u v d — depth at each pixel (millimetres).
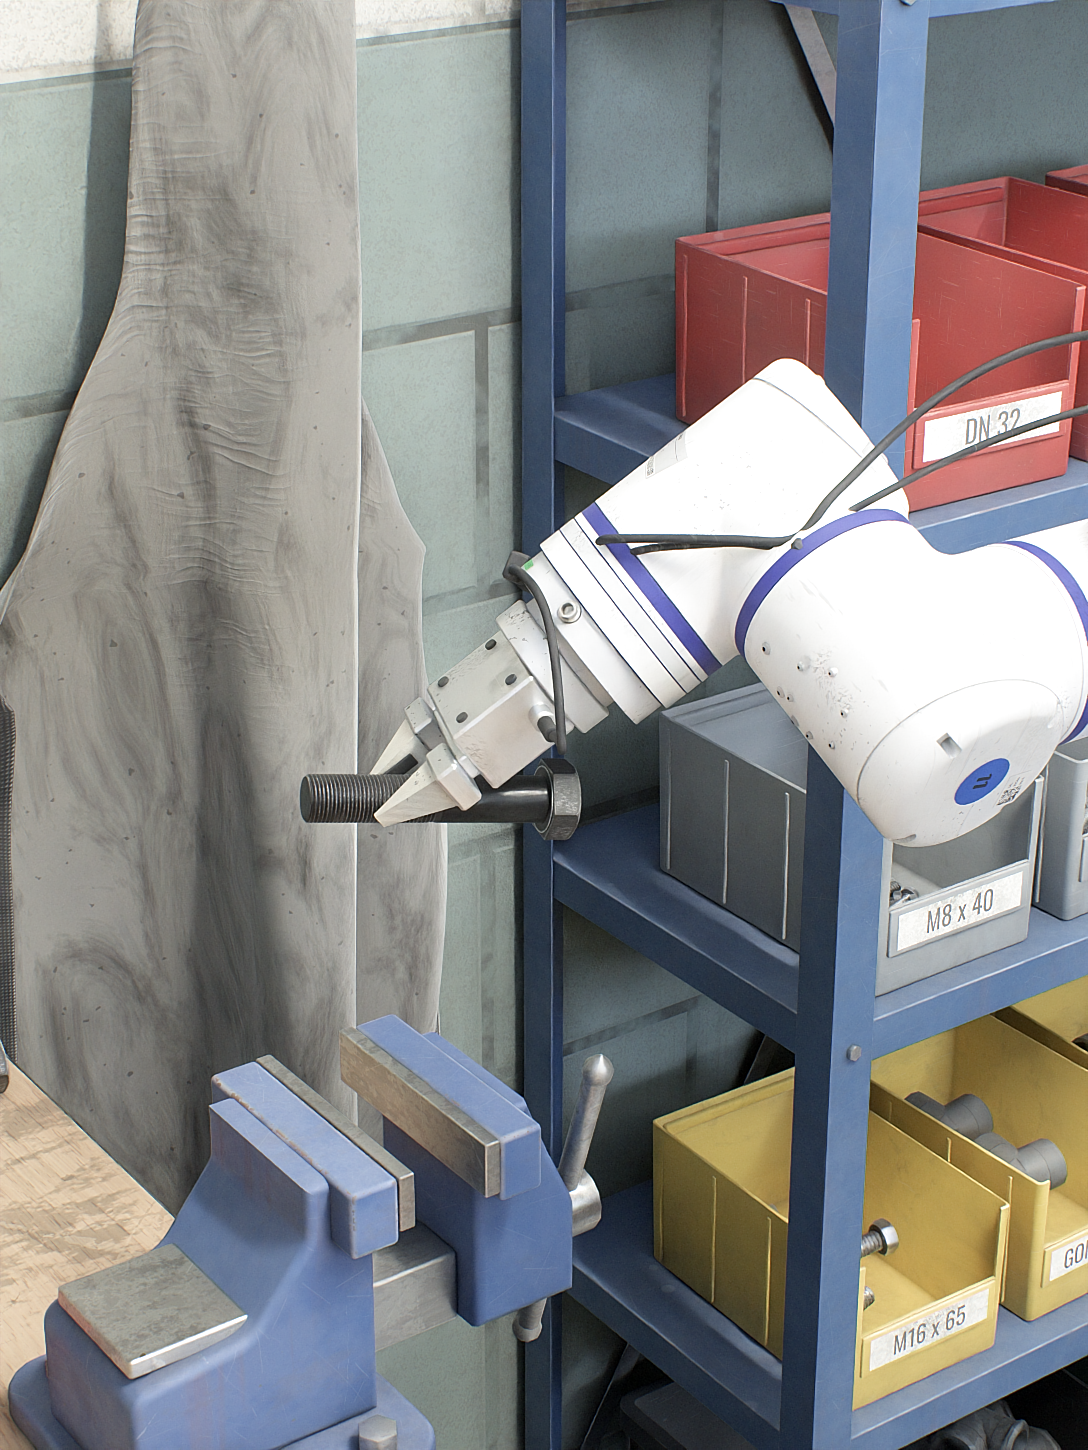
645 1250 2201
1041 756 1273
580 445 1910
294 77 1645
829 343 1668
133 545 1785
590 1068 1321
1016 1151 2170
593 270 1966
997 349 1840
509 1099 1293
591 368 1994
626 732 2132
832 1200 1886
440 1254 1315
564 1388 2339
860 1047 1845
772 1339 2073
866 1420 2009
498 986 2142
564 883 2061
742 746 2059
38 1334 1375
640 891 2019
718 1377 2055
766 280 1793
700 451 1316
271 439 1721
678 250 1866
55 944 1888
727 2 1956
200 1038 1932
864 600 1256
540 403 1934
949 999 1892
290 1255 1240
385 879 1953
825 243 1940
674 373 2017
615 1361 2365
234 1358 1232
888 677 1238
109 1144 1967
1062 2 2143
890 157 1604
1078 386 1822
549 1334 2237
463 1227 1308
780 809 1908
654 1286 2157
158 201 1685
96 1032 1929
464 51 1844
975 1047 2308
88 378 1715
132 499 1770
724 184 2009
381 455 1877
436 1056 1324
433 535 1962
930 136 2110
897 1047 1876
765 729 2067
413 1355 2222
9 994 1831
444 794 1331
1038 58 2148
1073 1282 2130
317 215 1672
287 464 1723
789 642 1272
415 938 1985
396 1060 1321
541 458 1949
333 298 1693
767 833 1927
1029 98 2156
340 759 1807
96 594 1798
